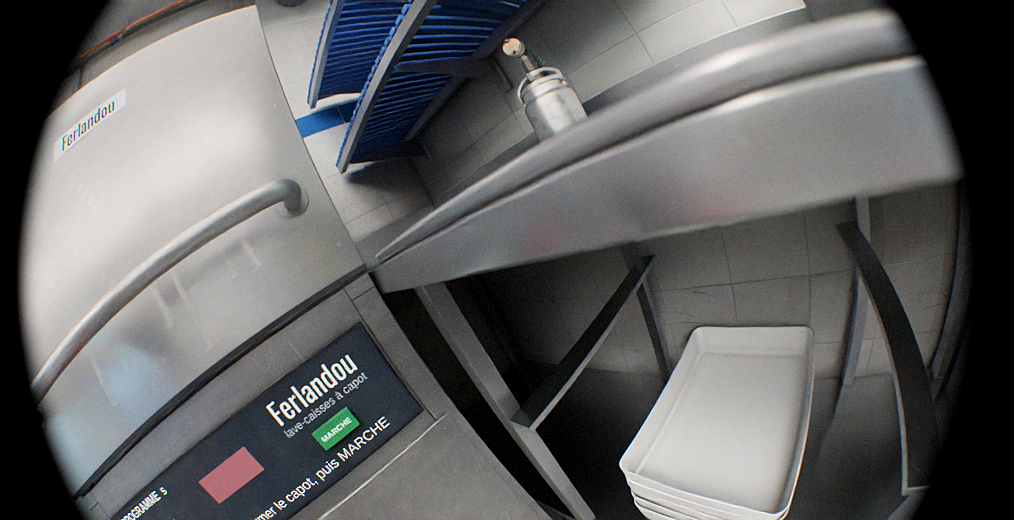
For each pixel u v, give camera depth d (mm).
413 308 1143
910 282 192
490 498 446
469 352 381
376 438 351
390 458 364
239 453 234
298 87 886
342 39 663
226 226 213
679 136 79
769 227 447
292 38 843
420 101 825
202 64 207
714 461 353
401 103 766
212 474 201
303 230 318
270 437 265
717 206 81
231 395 250
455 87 778
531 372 1233
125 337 153
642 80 473
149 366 172
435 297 361
